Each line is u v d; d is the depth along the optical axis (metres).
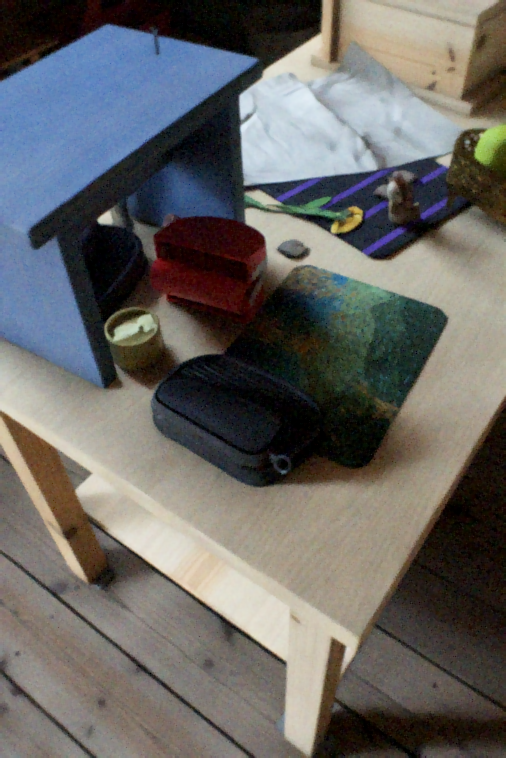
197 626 1.133
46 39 1.891
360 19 0.987
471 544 1.218
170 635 1.125
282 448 0.539
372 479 0.554
